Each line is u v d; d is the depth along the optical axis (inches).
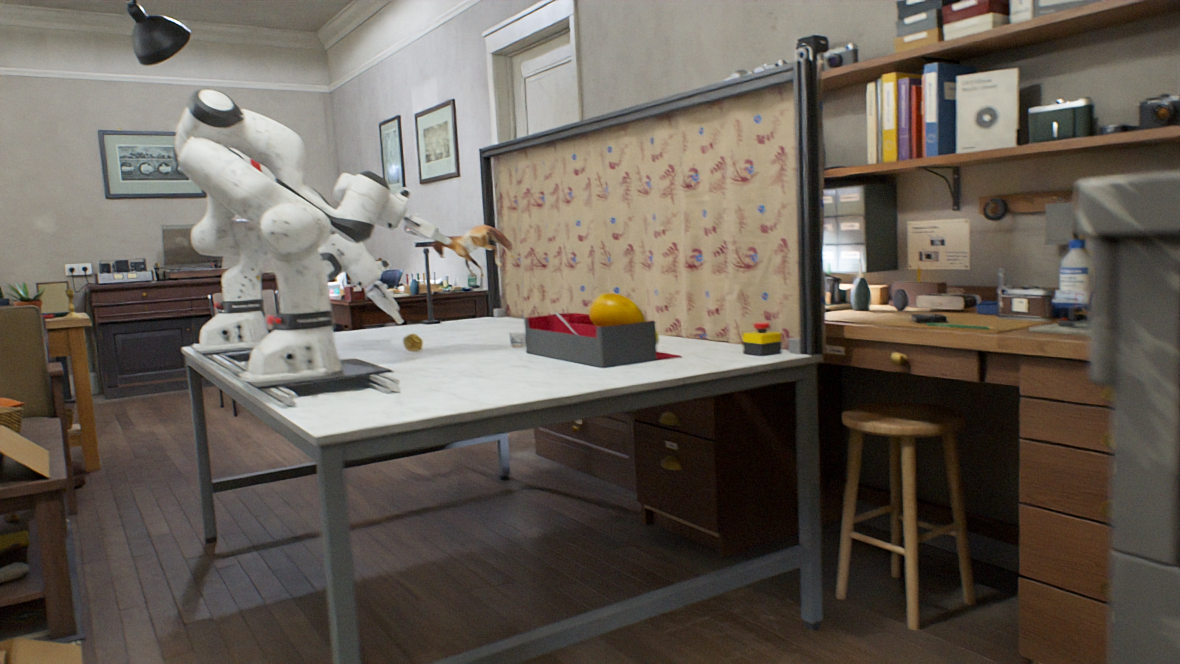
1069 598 68.57
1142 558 27.56
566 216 122.93
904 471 85.11
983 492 100.19
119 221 265.41
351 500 138.52
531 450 165.52
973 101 90.81
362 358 97.57
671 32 139.25
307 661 84.87
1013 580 95.60
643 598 75.02
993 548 99.87
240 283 102.67
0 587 94.00
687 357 85.54
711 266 97.04
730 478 105.72
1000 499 98.46
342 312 190.79
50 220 255.76
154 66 267.79
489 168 140.63
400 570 107.42
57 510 91.89
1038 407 69.06
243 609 98.14
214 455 174.85
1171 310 26.00
